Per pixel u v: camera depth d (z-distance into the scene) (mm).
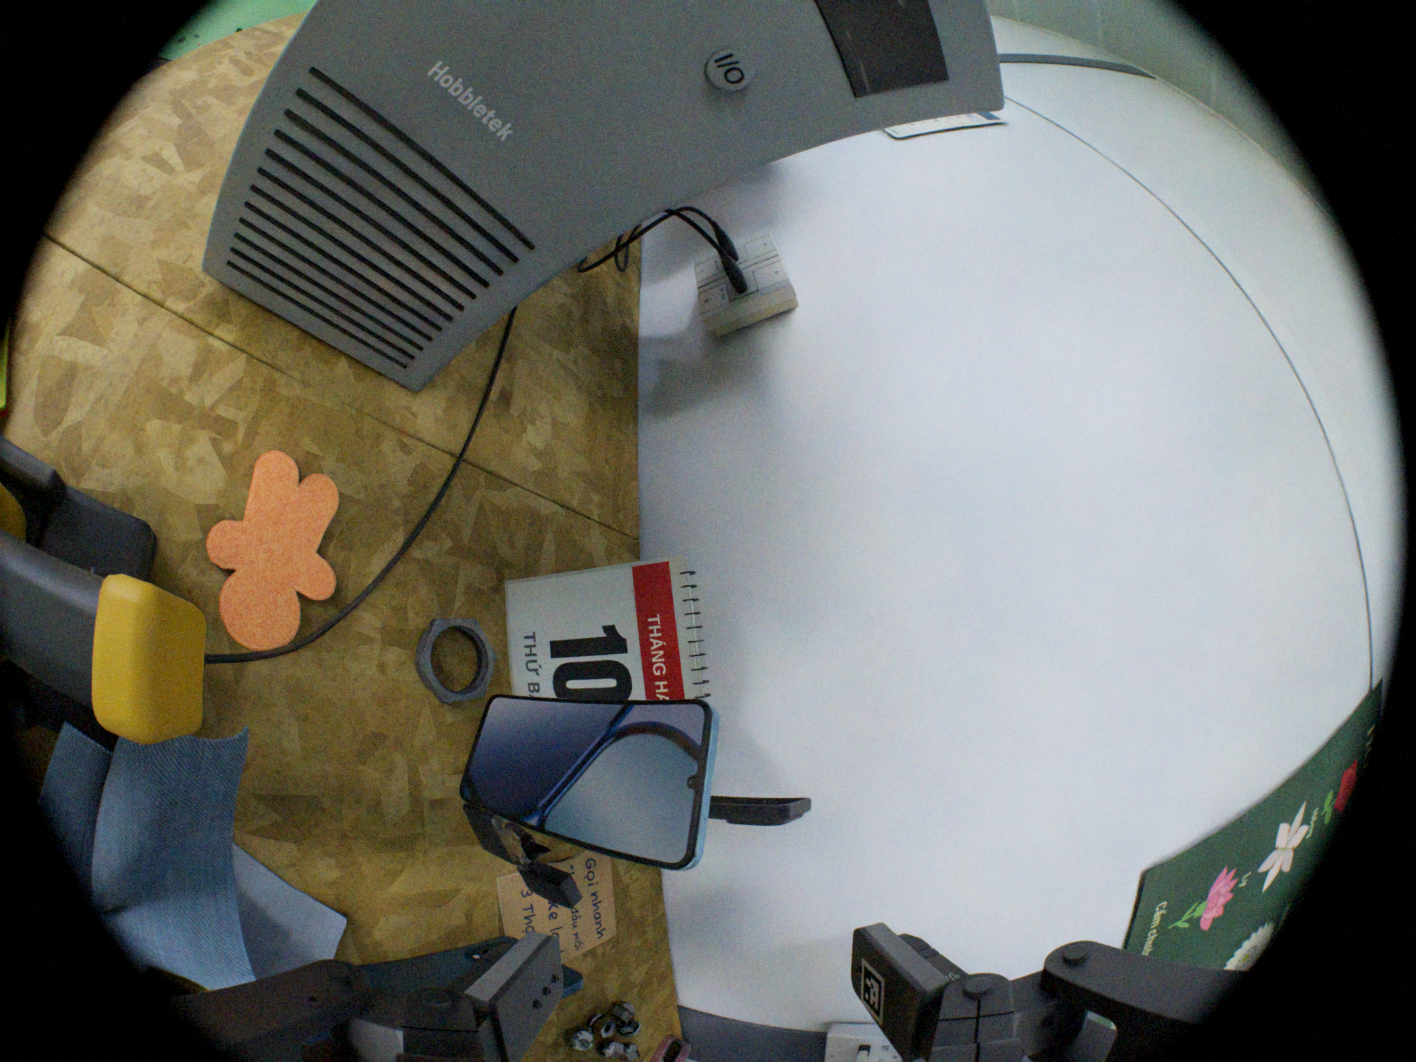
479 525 263
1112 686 191
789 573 365
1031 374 290
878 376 374
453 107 75
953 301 350
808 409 404
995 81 59
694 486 445
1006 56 369
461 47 53
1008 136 346
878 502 342
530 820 156
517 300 172
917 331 364
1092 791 169
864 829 259
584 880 236
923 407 342
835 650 324
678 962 272
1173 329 194
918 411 344
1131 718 171
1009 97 349
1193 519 172
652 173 120
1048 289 291
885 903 221
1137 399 222
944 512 309
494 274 154
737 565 393
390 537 199
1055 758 200
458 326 179
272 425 135
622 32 62
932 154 416
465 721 211
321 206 87
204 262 69
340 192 86
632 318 562
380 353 179
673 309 562
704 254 576
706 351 500
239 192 54
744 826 307
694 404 481
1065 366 271
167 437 75
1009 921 157
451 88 66
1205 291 156
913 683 283
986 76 58
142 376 55
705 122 100
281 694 116
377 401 201
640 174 120
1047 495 263
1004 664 249
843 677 313
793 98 89
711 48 71
